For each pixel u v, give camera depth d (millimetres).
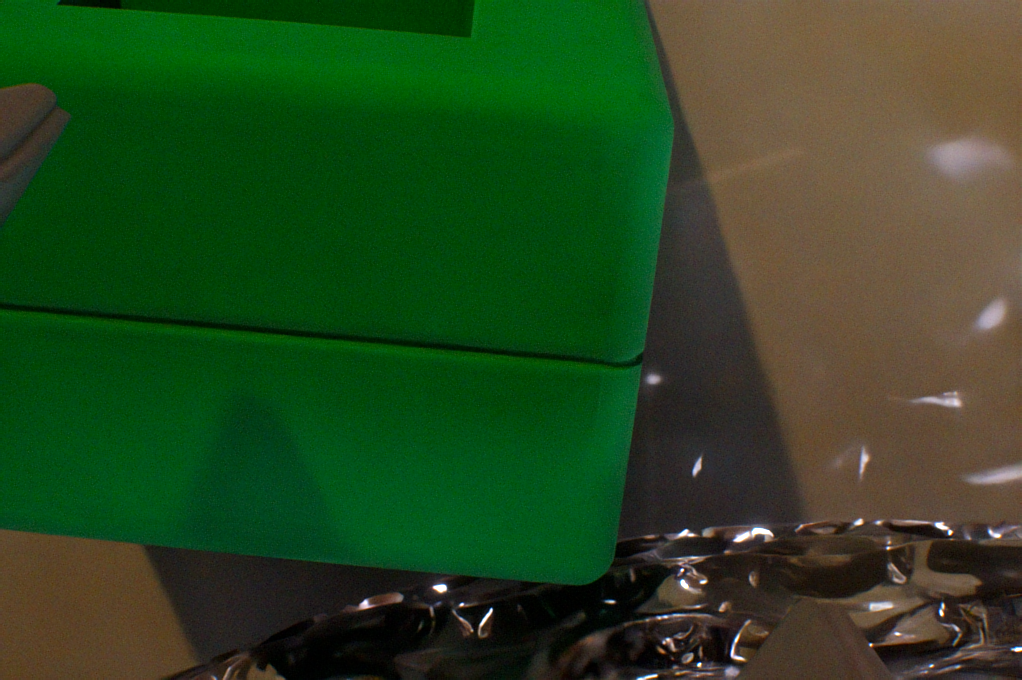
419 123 114
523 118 114
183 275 118
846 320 173
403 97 114
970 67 163
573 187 115
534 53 120
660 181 116
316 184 116
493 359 120
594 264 117
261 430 122
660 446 179
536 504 124
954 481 180
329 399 121
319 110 114
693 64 164
